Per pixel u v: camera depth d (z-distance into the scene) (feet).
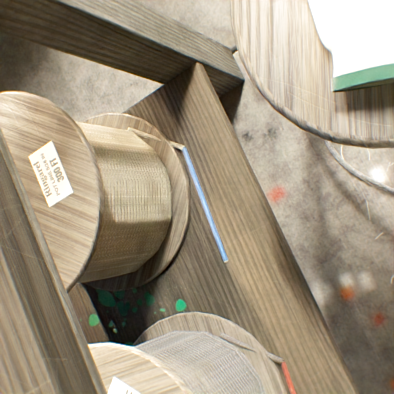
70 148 2.652
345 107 2.181
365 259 3.611
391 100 2.118
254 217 3.189
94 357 2.601
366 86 2.144
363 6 2.087
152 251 3.294
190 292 3.335
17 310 1.307
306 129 2.251
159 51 3.039
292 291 3.107
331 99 2.201
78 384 1.331
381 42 2.071
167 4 4.136
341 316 3.667
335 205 3.682
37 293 1.356
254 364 3.146
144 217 3.071
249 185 3.200
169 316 3.385
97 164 2.634
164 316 3.398
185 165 3.348
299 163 3.771
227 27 3.962
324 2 2.140
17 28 2.365
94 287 3.536
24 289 1.330
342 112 2.185
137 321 3.466
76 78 4.430
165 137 3.368
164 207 3.255
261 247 3.173
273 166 3.837
